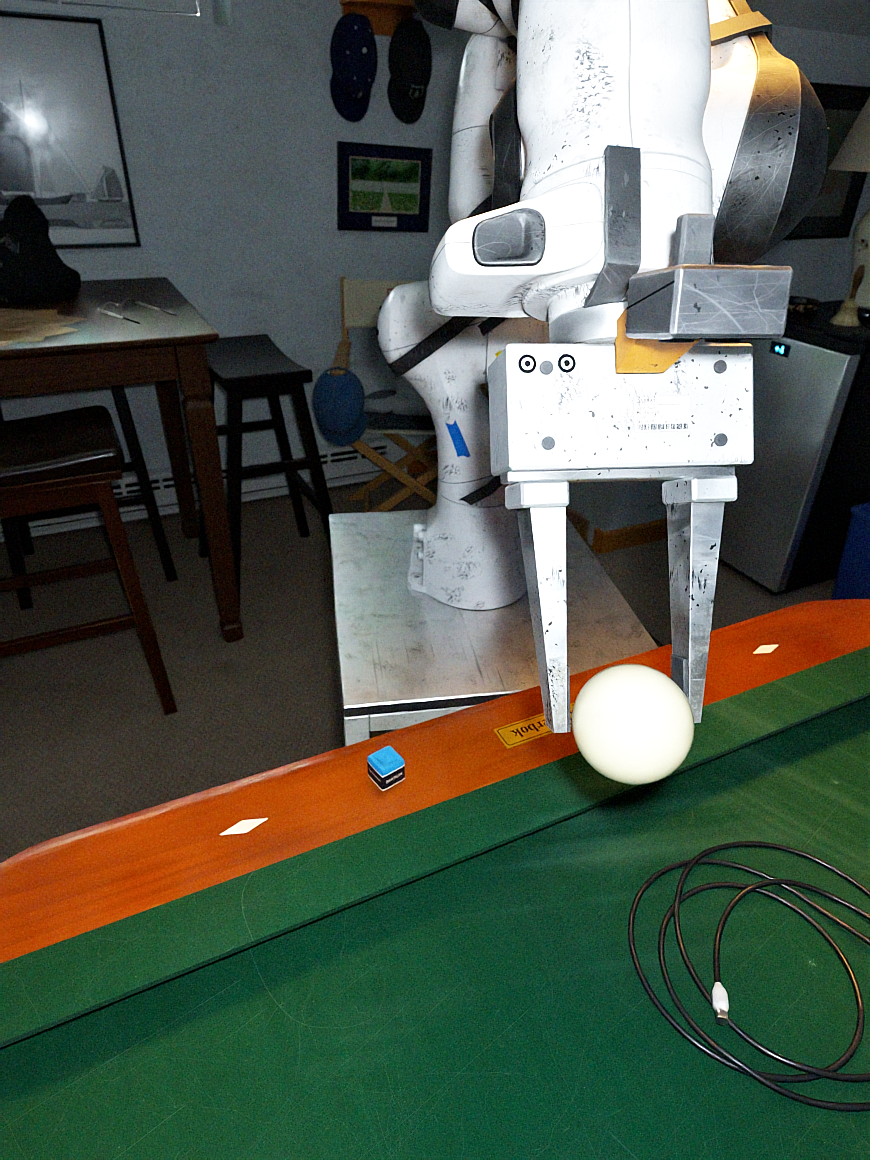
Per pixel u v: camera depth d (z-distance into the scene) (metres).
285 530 2.685
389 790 0.593
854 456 2.139
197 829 0.555
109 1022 0.472
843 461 2.127
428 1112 0.433
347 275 2.657
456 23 0.663
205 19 2.312
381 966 0.508
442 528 0.915
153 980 0.458
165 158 2.243
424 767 0.615
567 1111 0.435
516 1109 0.435
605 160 0.295
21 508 1.474
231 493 2.005
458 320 0.760
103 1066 0.450
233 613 2.037
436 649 0.859
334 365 2.351
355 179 2.501
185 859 0.532
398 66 2.331
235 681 1.938
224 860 0.532
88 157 2.149
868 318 2.144
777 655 0.764
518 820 0.570
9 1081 0.441
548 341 0.765
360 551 1.057
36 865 0.524
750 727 0.668
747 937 0.534
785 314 0.245
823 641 0.788
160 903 0.501
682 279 0.237
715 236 0.402
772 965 0.516
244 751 1.719
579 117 0.305
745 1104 0.440
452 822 0.566
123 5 2.213
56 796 1.589
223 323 2.548
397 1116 0.430
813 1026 0.481
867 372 1.979
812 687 0.719
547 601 0.336
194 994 0.489
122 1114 0.428
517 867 0.580
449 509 0.894
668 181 0.299
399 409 2.406
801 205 0.393
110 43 2.056
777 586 2.294
